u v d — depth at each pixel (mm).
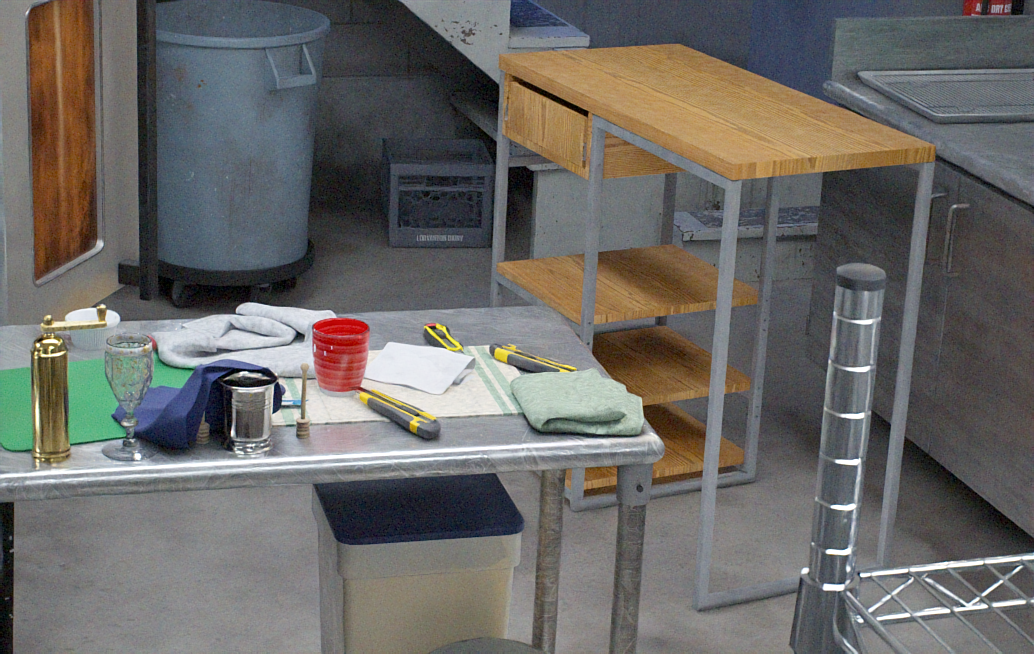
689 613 4610
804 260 6857
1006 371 4762
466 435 3106
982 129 5056
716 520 5074
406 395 3231
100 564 4684
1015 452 4746
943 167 4973
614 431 3127
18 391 3167
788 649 4479
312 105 6179
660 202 6855
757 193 6958
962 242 4911
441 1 6437
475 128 7570
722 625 4566
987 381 4842
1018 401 4722
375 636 3375
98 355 3334
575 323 4964
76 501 4985
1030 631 4618
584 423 3130
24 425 3047
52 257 3658
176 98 6009
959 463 4983
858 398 1104
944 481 5371
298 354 3349
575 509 5070
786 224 6785
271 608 4530
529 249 7020
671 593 4696
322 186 7402
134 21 3810
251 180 6099
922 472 5418
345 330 3246
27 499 2910
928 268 5067
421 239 6955
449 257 6893
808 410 5783
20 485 2896
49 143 3594
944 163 4986
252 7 6434
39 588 4562
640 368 5277
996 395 4809
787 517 5112
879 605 1164
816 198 7035
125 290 6418
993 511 5211
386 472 3032
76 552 4734
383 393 3234
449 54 7407
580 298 5065
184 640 4378
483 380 3308
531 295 5144
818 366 5654
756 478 5324
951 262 4963
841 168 4430
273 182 6138
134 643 4355
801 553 4926
